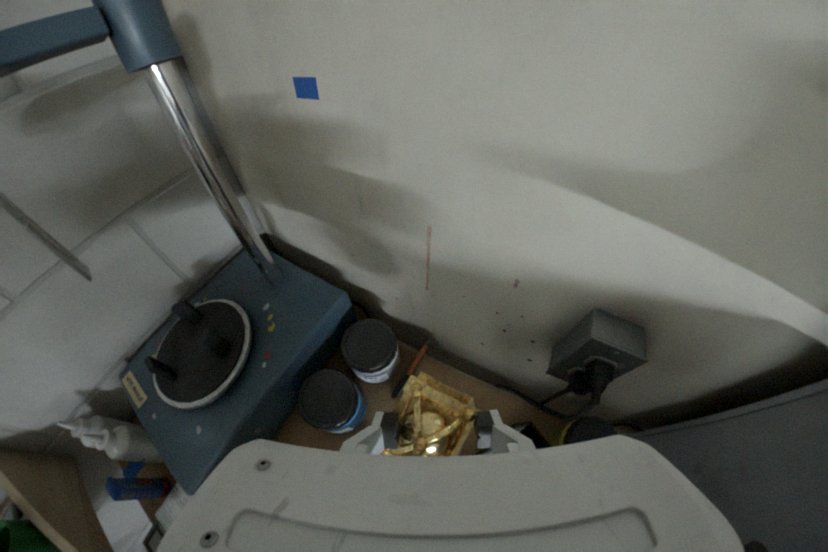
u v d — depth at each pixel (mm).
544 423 382
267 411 318
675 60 84
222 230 445
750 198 101
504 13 111
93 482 252
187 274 401
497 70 139
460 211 246
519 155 177
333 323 415
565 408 462
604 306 235
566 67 118
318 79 201
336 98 211
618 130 128
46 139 142
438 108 179
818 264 88
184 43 224
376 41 155
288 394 357
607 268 204
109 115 197
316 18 154
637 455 75
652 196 142
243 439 282
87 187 205
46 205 164
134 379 287
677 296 179
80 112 165
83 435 185
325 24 156
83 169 193
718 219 122
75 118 163
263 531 55
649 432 279
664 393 275
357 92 197
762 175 89
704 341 188
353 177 282
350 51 169
